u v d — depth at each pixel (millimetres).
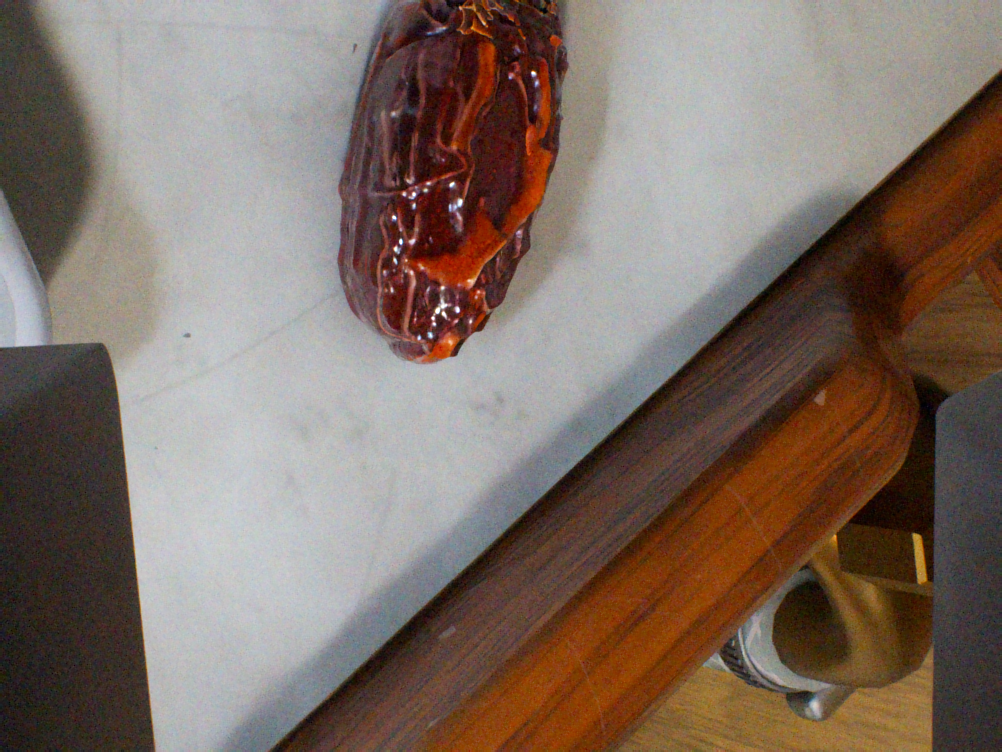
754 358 315
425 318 291
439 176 287
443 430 310
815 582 493
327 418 304
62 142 289
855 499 300
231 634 299
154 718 295
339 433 304
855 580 441
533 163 293
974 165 339
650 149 322
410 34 292
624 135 320
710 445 300
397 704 292
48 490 95
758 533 293
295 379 302
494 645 289
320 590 304
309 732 302
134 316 293
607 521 300
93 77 290
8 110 286
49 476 96
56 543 96
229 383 298
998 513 73
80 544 102
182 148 295
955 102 342
